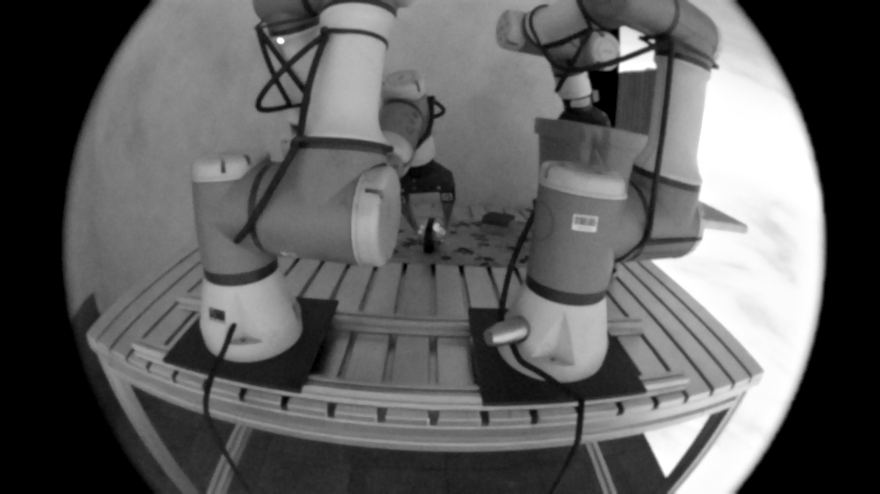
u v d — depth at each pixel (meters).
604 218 0.310
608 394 0.330
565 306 0.342
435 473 1.028
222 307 0.326
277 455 1.002
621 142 0.574
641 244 0.332
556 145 0.648
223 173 0.289
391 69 1.008
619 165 0.602
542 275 0.350
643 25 0.263
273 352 0.355
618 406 0.356
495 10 0.948
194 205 0.305
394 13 0.298
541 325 0.352
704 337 0.464
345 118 0.287
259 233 0.299
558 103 1.055
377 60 0.298
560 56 0.466
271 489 0.861
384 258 0.318
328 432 0.359
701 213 0.357
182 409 1.063
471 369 0.409
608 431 0.372
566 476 1.005
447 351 0.439
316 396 0.335
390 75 0.481
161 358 0.328
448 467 1.055
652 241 0.331
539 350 0.354
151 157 1.046
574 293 0.336
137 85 0.927
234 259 0.320
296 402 0.331
